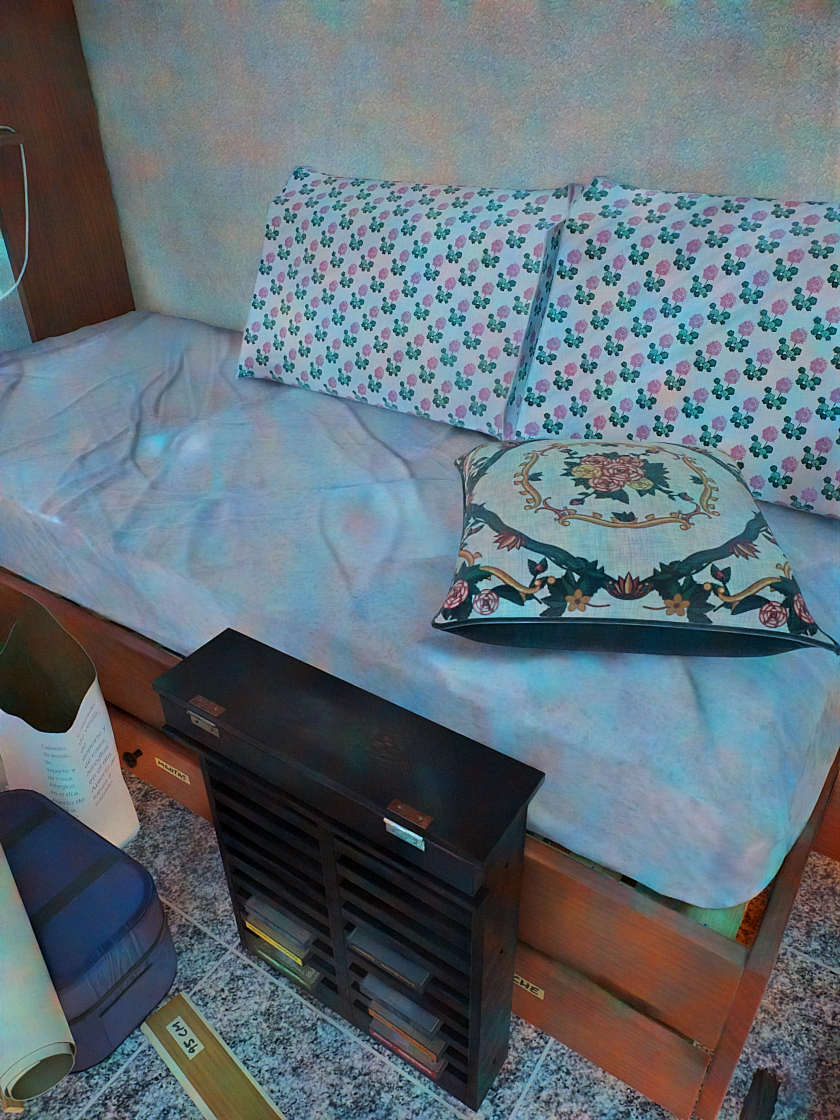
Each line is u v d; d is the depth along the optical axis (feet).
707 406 4.201
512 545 3.060
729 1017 2.981
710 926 3.010
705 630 2.979
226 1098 3.445
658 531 3.040
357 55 5.368
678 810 2.792
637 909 3.004
